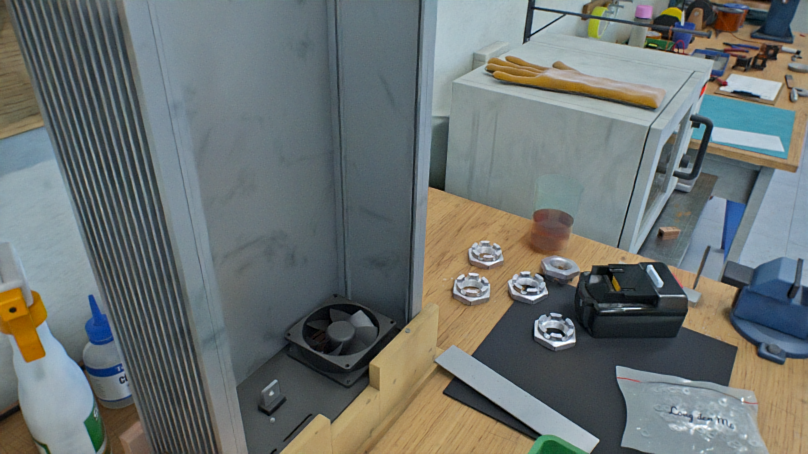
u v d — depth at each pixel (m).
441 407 0.605
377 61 0.479
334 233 0.599
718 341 0.695
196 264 0.318
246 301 0.515
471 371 0.631
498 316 0.727
